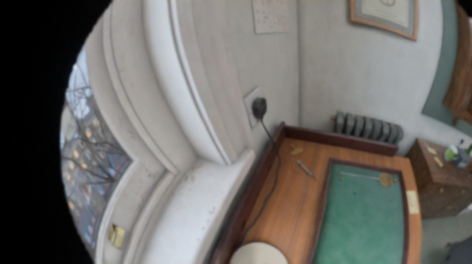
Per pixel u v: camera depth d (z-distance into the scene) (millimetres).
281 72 510
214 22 135
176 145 248
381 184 391
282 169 477
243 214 321
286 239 312
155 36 97
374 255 238
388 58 533
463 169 446
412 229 258
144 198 179
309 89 857
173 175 247
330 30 550
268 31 321
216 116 216
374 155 491
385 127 695
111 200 96
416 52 414
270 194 407
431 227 778
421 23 265
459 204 511
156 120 188
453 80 325
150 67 141
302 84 847
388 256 223
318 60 701
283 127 536
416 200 324
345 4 407
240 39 234
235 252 271
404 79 566
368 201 358
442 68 353
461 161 427
